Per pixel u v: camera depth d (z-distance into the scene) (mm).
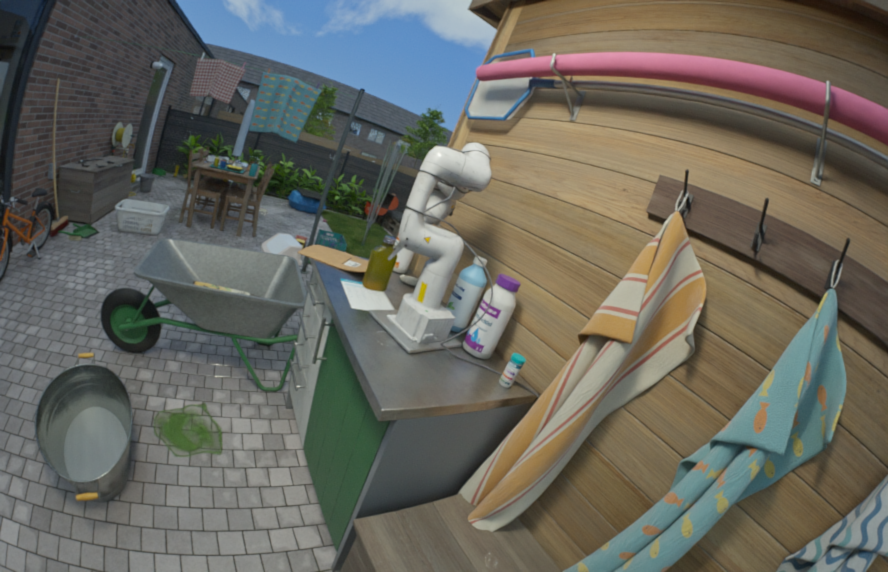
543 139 933
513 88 1068
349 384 798
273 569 740
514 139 1040
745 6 349
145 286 1740
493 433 808
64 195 1605
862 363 217
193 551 638
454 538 647
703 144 528
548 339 843
